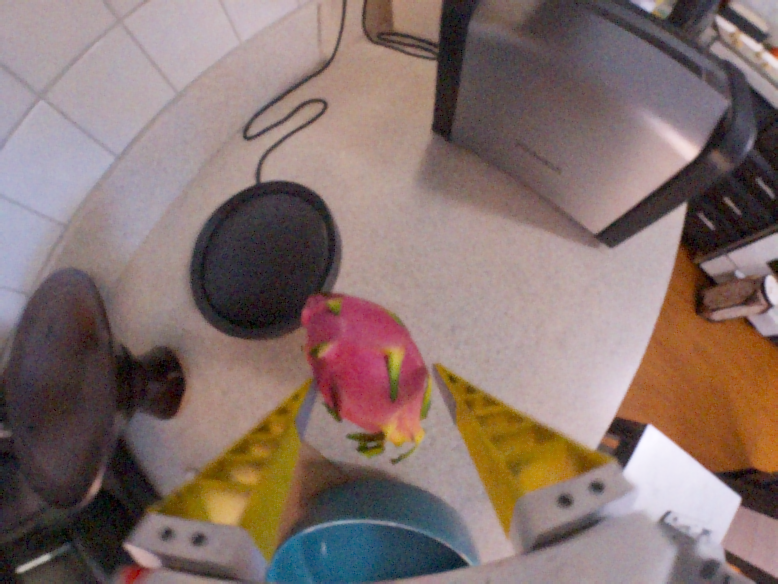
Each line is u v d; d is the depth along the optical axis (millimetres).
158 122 239
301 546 197
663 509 287
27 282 190
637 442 333
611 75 129
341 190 303
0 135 109
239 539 51
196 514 66
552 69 151
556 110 178
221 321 256
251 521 59
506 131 232
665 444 319
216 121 305
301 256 268
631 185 179
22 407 127
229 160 333
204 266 275
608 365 234
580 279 259
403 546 194
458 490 217
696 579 161
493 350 249
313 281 261
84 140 185
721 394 925
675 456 310
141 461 236
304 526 152
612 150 169
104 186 224
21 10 72
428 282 269
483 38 163
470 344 252
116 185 237
